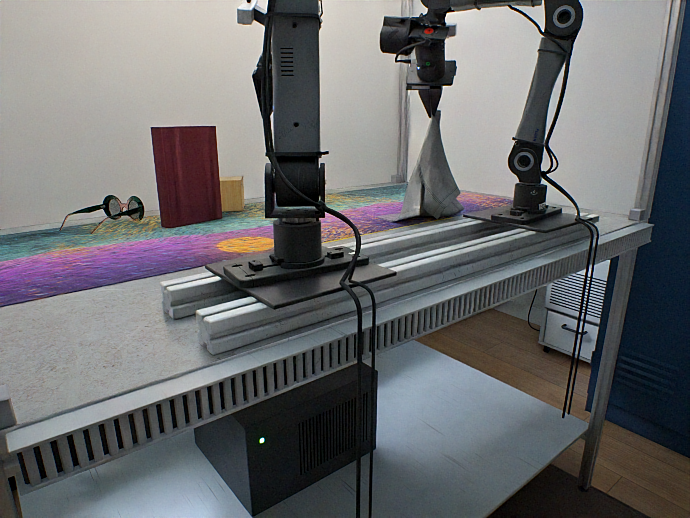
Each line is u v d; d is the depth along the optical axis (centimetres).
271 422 105.6
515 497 143.1
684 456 160.0
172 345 53.2
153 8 117.4
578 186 132.9
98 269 79.1
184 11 122.2
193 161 108.7
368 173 174.9
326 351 55.4
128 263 82.3
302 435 112.6
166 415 44.4
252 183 146.3
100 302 65.4
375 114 170.5
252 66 137.5
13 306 63.8
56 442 38.8
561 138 134.1
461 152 161.9
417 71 103.5
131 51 116.7
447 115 163.5
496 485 118.4
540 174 99.0
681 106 140.6
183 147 106.1
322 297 58.7
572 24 83.7
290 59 59.4
